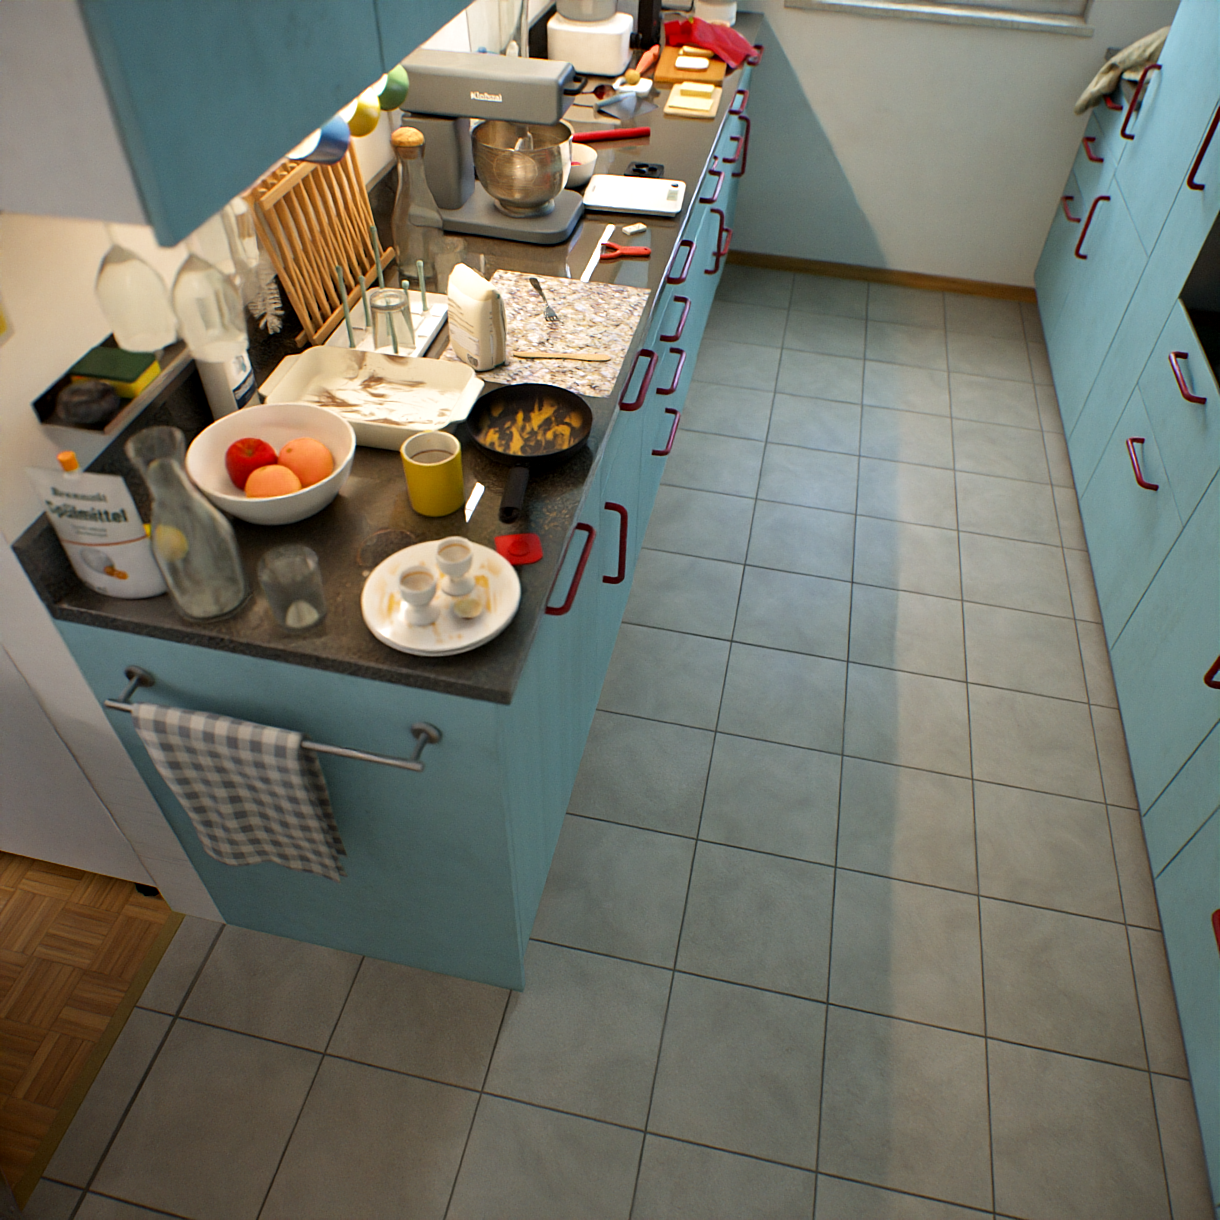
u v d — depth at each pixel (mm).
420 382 1605
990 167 3501
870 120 3476
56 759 1558
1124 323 2634
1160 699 2030
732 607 2571
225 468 1384
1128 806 2163
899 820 2123
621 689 2363
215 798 1357
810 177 3663
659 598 2587
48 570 1220
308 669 1224
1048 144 3405
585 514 1603
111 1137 1635
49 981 1819
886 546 2760
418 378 1602
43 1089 1684
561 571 1479
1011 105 3343
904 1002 1839
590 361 1689
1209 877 1711
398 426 1446
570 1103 1697
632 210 2107
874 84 3390
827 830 2101
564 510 1405
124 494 1143
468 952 1753
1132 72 2920
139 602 1252
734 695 2360
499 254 1968
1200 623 1912
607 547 1922
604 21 2705
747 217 3824
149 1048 1740
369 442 1484
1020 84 3292
